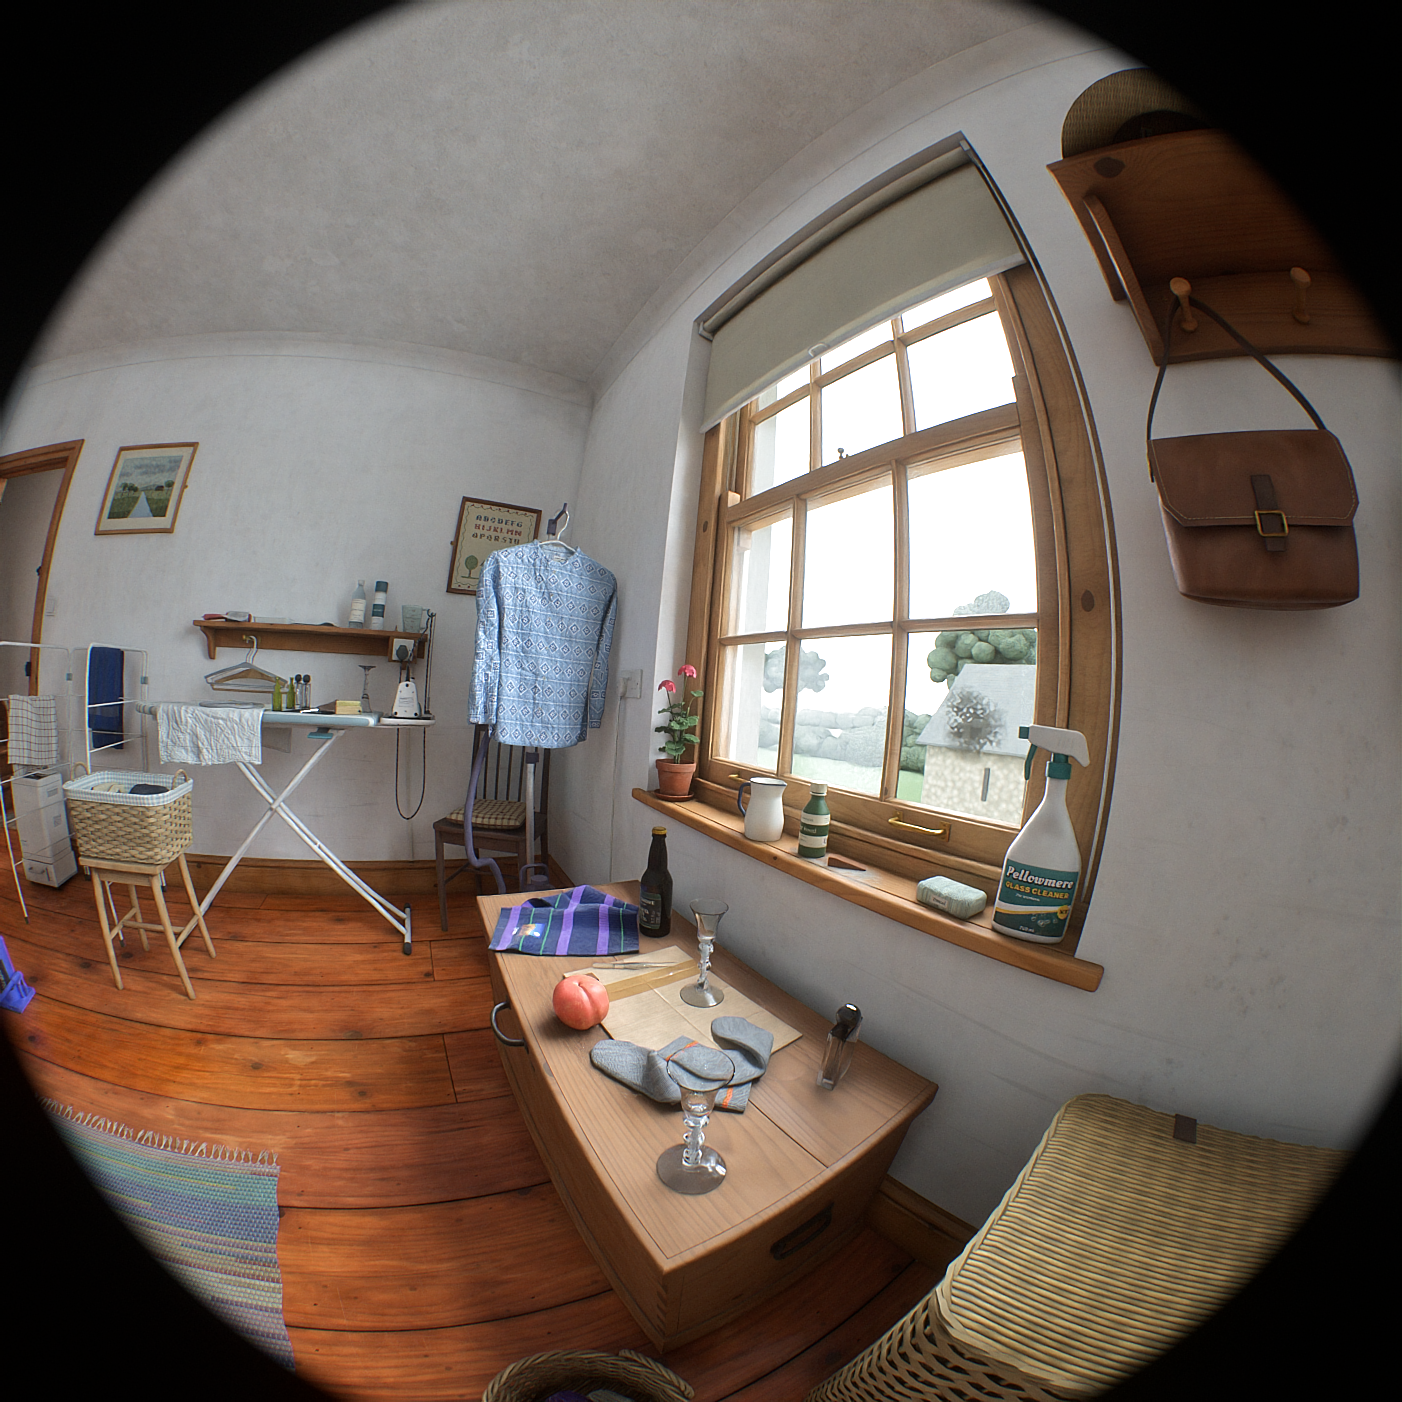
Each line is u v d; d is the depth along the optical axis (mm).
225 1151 268
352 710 1256
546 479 2011
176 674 1057
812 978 749
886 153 516
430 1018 1013
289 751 1319
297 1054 657
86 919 468
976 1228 357
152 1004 456
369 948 1255
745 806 1077
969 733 682
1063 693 512
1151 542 343
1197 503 237
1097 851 461
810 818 795
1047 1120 355
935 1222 405
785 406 1135
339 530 1477
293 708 1188
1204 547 245
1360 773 130
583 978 586
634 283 1280
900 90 342
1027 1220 154
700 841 1065
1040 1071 390
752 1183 316
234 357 919
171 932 593
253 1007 721
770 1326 291
